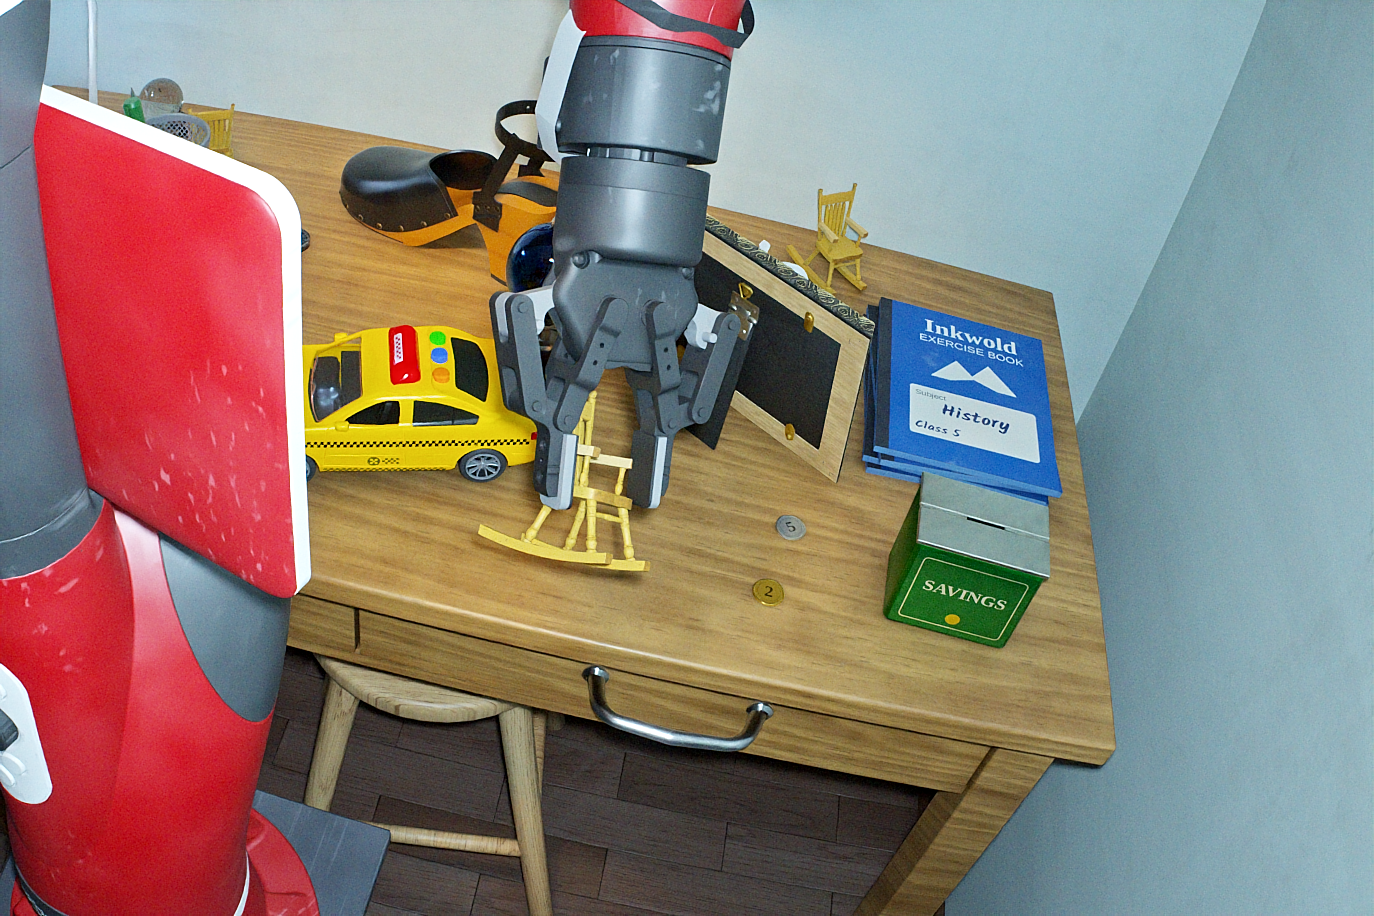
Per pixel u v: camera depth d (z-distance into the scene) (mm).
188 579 485
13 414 356
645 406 653
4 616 408
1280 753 800
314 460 903
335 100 1268
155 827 512
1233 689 900
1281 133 985
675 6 563
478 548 905
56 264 346
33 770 467
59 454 385
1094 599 980
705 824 1607
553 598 886
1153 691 1052
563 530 933
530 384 591
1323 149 898
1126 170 1197
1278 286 958
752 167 1264
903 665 898
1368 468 764
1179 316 1172
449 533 910
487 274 1135
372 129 1288
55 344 362
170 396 358
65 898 534
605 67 572
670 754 1676
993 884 1329
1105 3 1079
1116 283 1290
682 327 635
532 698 976
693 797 1633
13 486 373
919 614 914
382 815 1527
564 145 607
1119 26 1092
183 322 334
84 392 380
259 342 329
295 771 1546
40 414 367
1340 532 788
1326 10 901
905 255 1286
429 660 958
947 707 877
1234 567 949
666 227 587
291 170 1204
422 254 1140
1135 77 1126
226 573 495
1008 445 1054
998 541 877
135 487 401
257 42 1227
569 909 1484
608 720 909
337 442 889
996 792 972
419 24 1197
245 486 371
